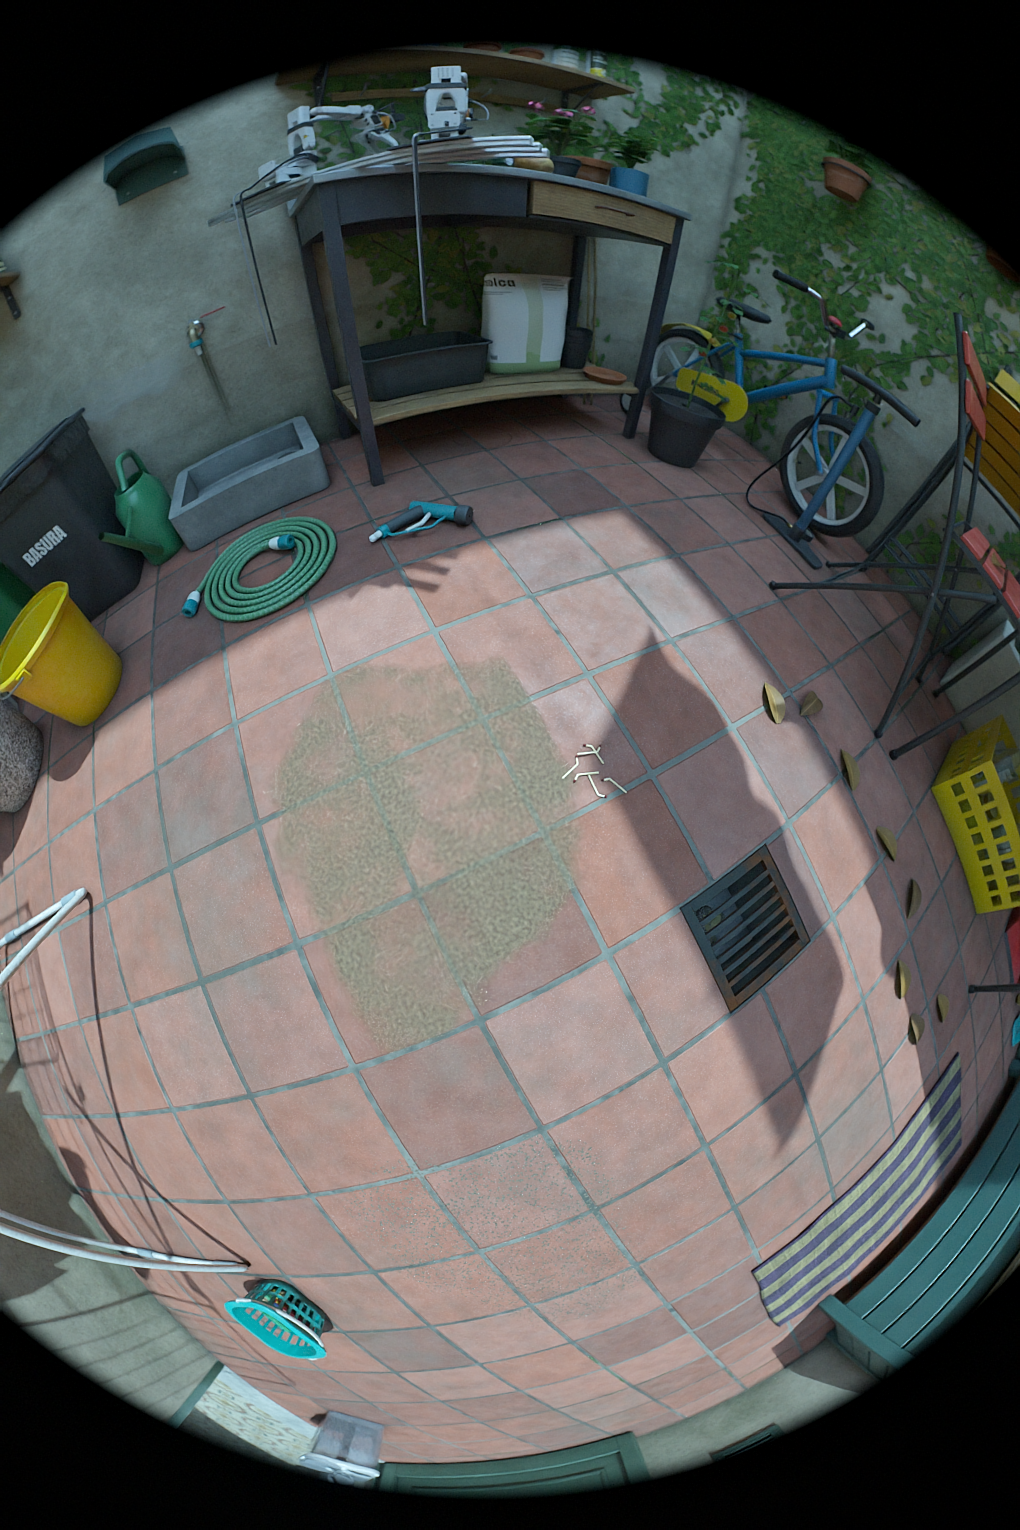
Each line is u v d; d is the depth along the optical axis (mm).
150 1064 424
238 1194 349
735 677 679
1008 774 437
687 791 602
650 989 501
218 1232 300
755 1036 463
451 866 563
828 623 750
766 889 546
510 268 603
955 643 622
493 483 875
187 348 483
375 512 834
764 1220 313
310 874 556
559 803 595
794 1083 423
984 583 513
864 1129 354
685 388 925
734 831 579
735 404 811
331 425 956
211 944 511
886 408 506
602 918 538
